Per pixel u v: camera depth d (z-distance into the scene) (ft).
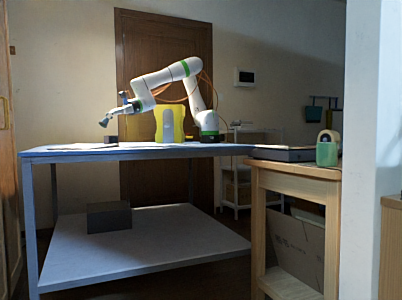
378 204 2.945
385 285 2.946
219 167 11.045
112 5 9.105
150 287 5.818
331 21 12.832
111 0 9.083
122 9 9.190
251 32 11.211
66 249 5.832
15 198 5.901
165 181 10.225
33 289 4.464
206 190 10.887
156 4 9.658
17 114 8.278
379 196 2.943
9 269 4.934
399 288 2.819
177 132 7.555
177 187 10.424
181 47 10.127
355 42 3.025
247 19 11.100
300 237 4.487
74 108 8.866
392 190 3.021
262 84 11.579
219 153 5.479
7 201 5.158
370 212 2.958
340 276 3.329
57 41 8.558
